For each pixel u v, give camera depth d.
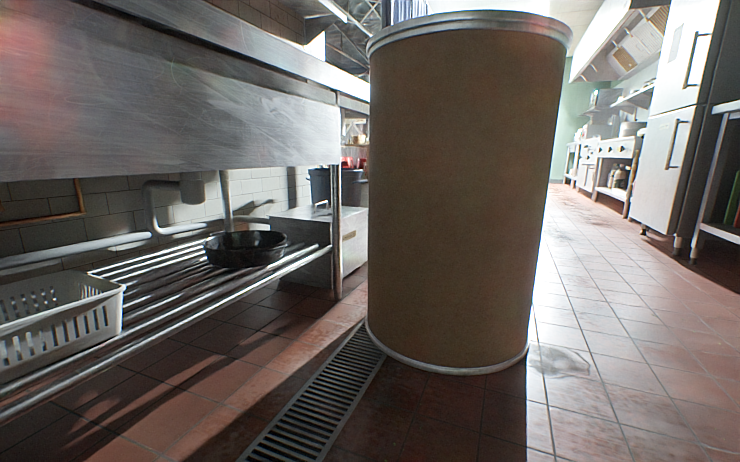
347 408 0.787
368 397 0.825
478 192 0.796
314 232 1.401
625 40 4.564
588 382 0.894
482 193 0.797
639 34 4.196
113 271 0.997
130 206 1.181
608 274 1.714
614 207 3.973
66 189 1.005
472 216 0.810
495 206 0.808
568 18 4.740
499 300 0.879
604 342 1.087
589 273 1.724
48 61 0.441
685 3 2.086
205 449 0.674
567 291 1.490
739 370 0.956
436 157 0.795
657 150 2.260
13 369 0.518
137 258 1.121
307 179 2.024
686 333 1.152
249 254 1.007
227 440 0.695
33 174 0.439
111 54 0.508
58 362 0.571
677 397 0.844
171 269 1.029
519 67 0.738
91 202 1.069
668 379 0.912
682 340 1.108
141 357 0.966
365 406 0.795
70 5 0.468
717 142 1.761
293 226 1.434
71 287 0.725
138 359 0.956
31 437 0.694
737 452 0.689
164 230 1.246
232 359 0.964
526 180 0.821
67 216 0.995
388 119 0.859
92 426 0.724
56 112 0.454
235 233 1.217
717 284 1.606
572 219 3.177
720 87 1.790
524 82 0.751
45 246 0.972
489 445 0.695
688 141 1.888
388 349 0.996
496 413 0.781
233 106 0.738
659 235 2.591
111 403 0.790
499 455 0.672
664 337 1.124
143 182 1.215
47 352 0.553
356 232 1.599
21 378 0.529
